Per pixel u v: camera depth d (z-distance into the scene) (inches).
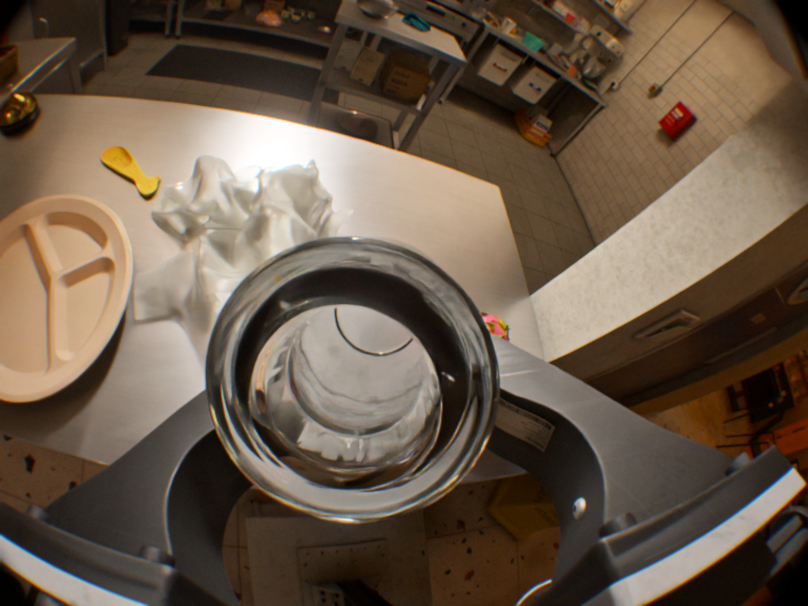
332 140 21.08
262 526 24.82
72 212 11.05
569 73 104.46
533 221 100.77
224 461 2.54
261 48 90.63
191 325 12.43
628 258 15.28
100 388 9.60
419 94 60.38
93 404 9.21
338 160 20.36
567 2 91.96
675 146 81.98
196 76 72.28
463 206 23.27
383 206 19.99
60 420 8.22
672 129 79.99
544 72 109.77
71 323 9.78
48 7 26.71
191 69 72.83
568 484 2.36
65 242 10.78
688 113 73.50
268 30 83.05
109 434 9.08
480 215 23.62
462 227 22.11
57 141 12.28
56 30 33.08
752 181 8.85
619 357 20.61
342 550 26.15
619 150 104.43
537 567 49.97
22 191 10.31
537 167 122.99
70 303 10.04
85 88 55.13
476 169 100.92
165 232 13.56
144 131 15.31
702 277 11.28
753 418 134.29
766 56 44.23
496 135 121.10
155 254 12.92
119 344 10.67
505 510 50.69
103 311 10.53
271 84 81.98
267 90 80.11
